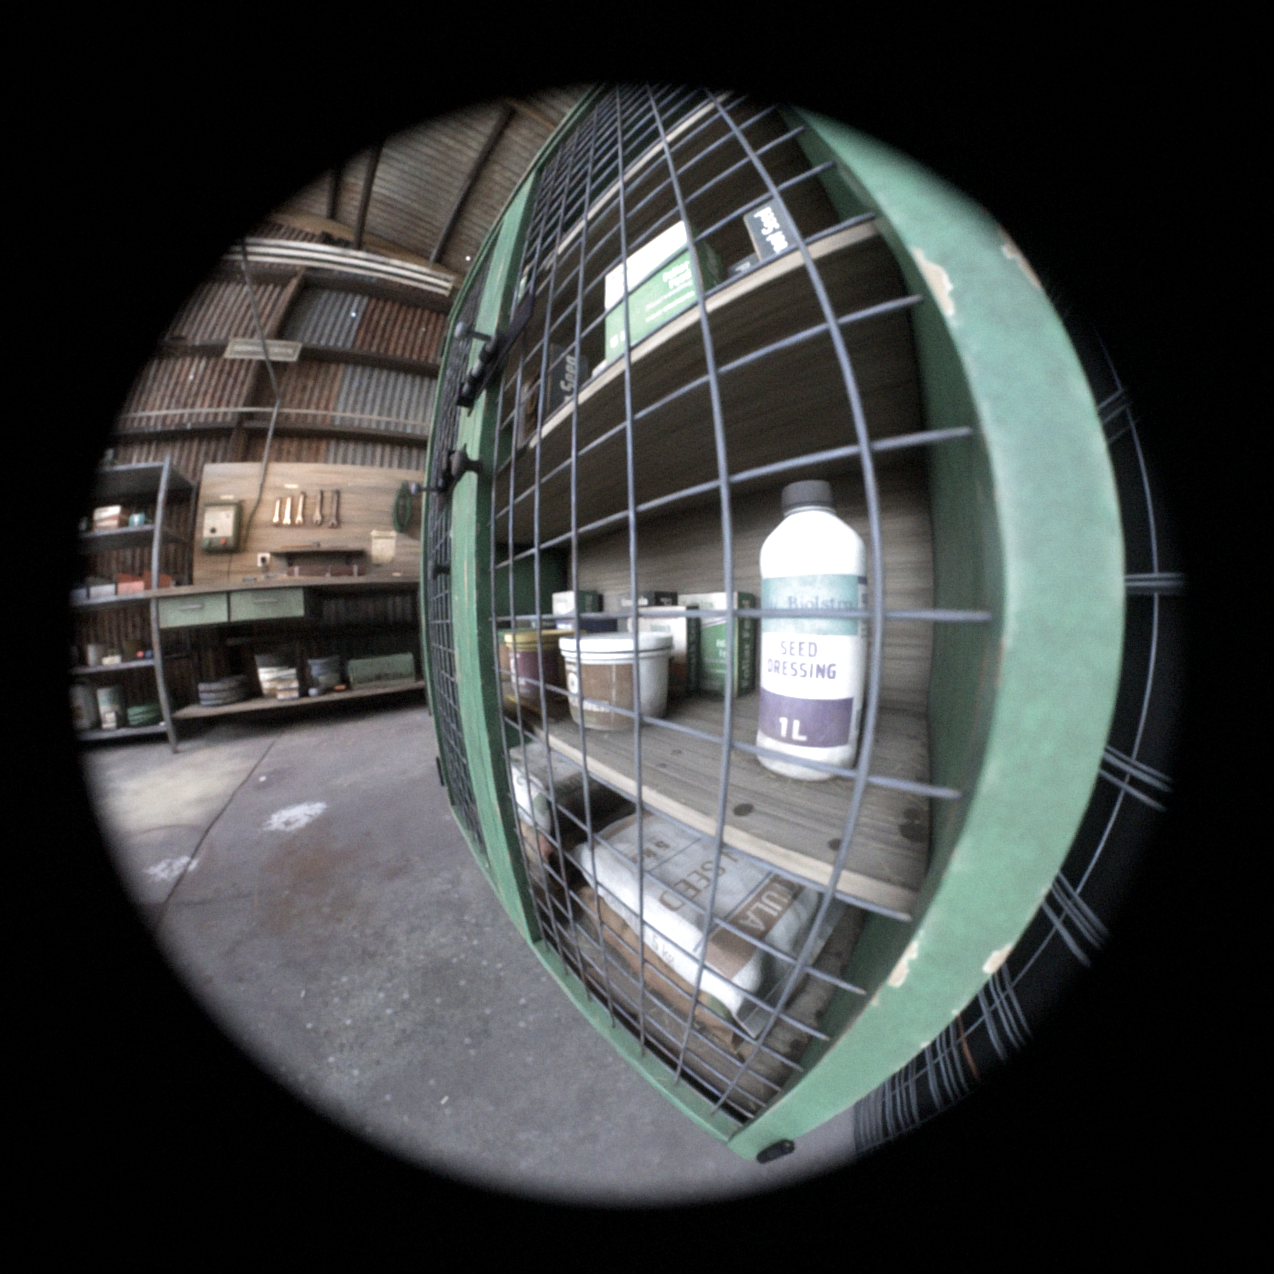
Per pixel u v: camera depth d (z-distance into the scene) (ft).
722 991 0.652
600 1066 0.727
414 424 6.328
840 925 1.130
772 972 0.737
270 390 3.844
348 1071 0.406
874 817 0.514
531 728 1.229
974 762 0.175
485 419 0.939
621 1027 0.761
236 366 2.955
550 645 1.560
